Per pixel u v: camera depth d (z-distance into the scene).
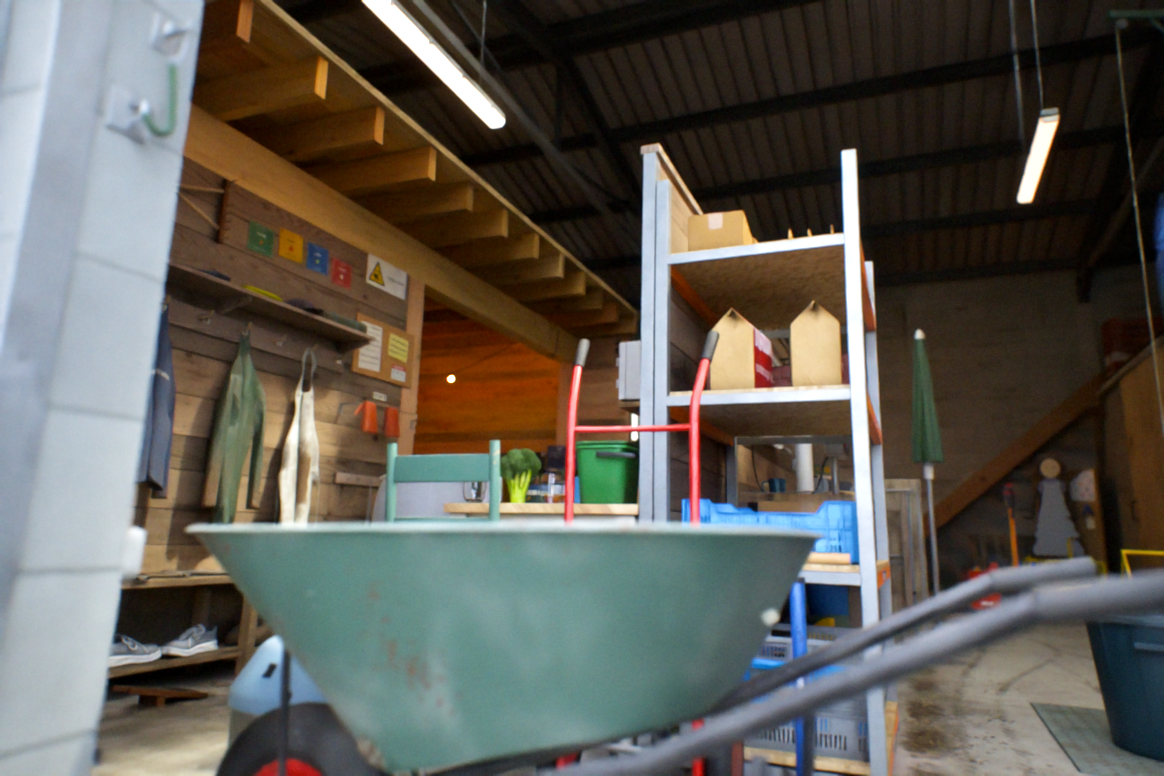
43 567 0.973
